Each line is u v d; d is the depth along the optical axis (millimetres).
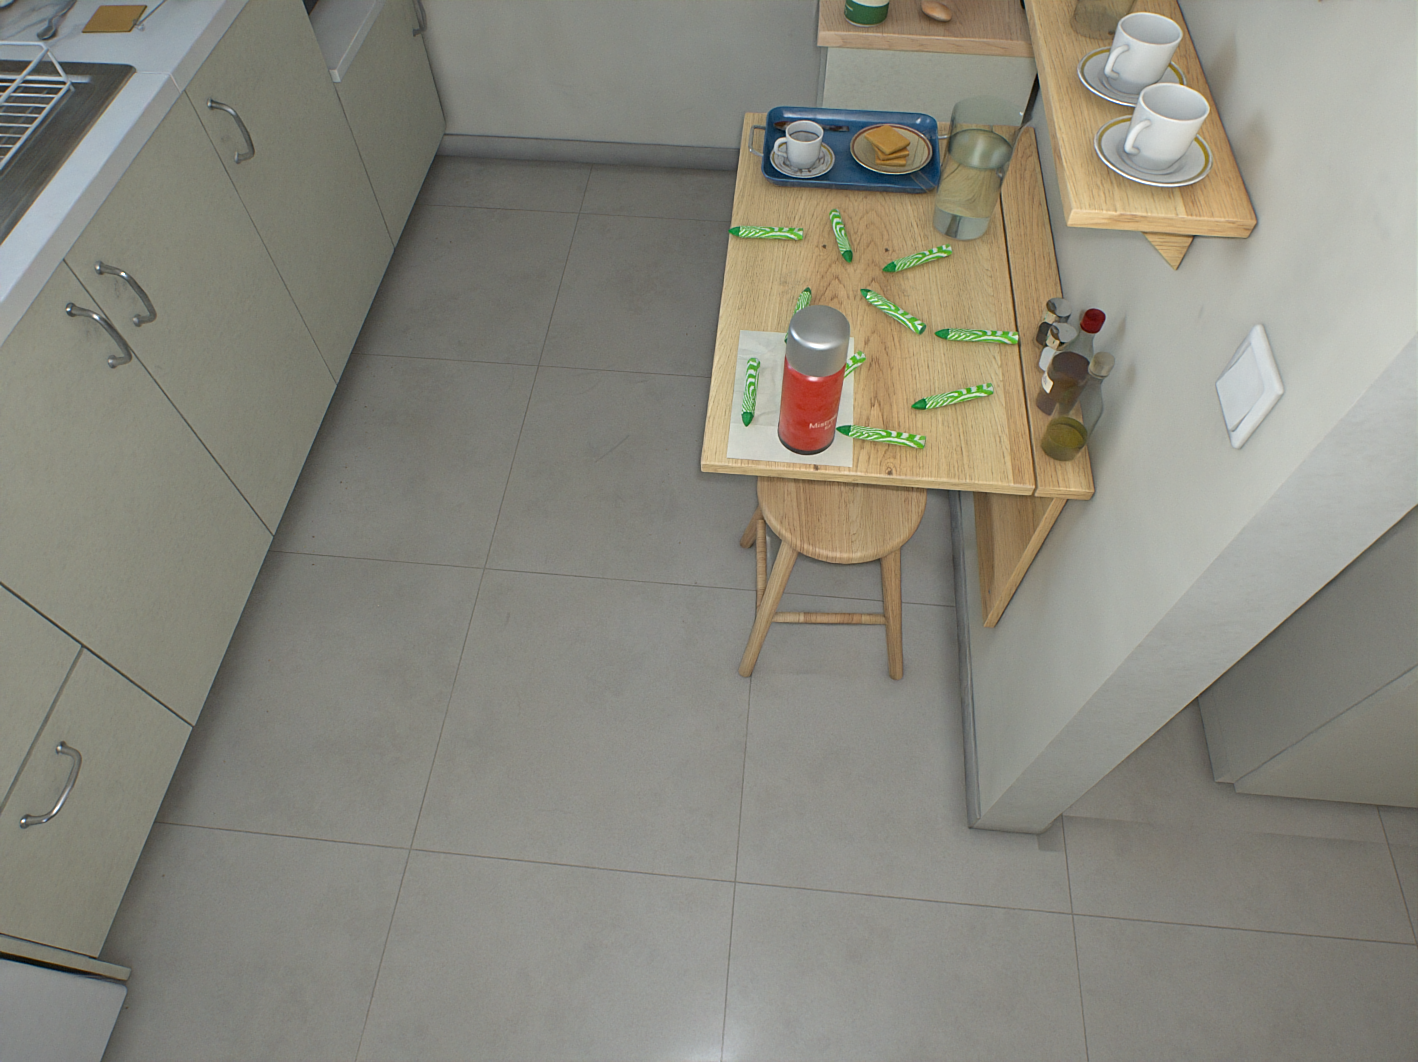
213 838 1677
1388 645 1278
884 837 1674
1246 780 1619
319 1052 1488
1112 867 1642
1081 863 1646
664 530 2042
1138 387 1072
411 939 1583
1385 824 1679
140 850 1558
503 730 1790
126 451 1452
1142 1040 1491
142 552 1509
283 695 1831
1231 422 824
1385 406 669
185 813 1703
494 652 1881
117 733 1480
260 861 1655
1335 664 1393
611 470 2134
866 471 1203
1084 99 926
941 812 1698
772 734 1783
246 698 1828
